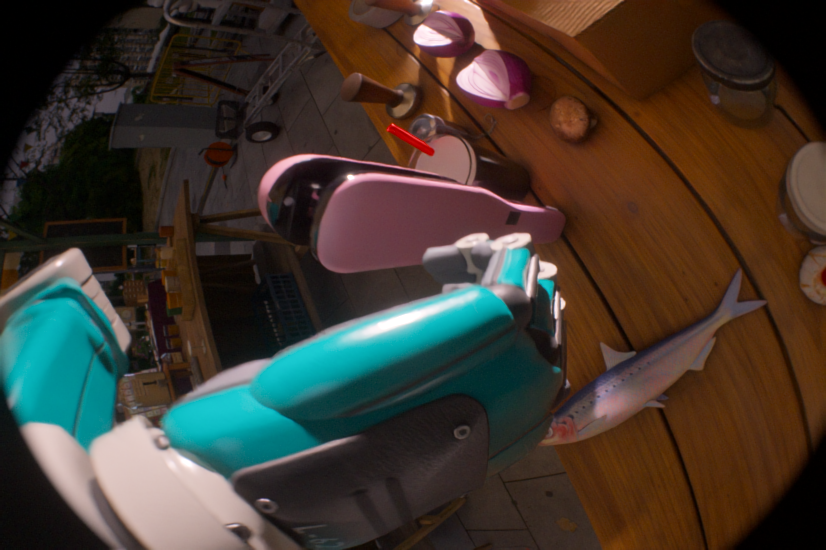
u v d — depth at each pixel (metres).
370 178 0.145
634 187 0.280
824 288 0.152
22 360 0.058
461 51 0.363
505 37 0.343
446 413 0.054
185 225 1.464
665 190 0.261
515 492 1.334
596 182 0.305
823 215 0.113
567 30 0.173
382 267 0.177
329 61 2.089
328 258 0.150
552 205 0.339
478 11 0.361
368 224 0.152
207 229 1.579
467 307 0.058
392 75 0.479
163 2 1.729
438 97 0.423
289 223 0.174
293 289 1.830
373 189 0.146
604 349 0.295
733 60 0.130
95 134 13.955
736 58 0.128
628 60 0.198
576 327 0.331
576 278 0.328
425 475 0.053
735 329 0.225
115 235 1.835
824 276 0.149
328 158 0.168
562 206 0.332
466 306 0.058
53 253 1.529
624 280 0.296
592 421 0.279
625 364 0.278
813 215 0.118
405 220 0.168
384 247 0.167
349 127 1.938
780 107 0.167
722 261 0.232
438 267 0.098
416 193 0.165
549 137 0.331
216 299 2.126
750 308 0.213
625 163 0.283
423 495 0.055
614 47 0.183
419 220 0.175
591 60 0.207
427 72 0.433
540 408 0.067
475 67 0.328
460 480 0.060
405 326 0.056
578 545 1.103
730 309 0.224
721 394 0.231
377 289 1.844
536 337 0.068
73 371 0.082
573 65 0.297
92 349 0.106
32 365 0.059
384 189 0.150
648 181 0.270
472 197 0.199
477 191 0.203
